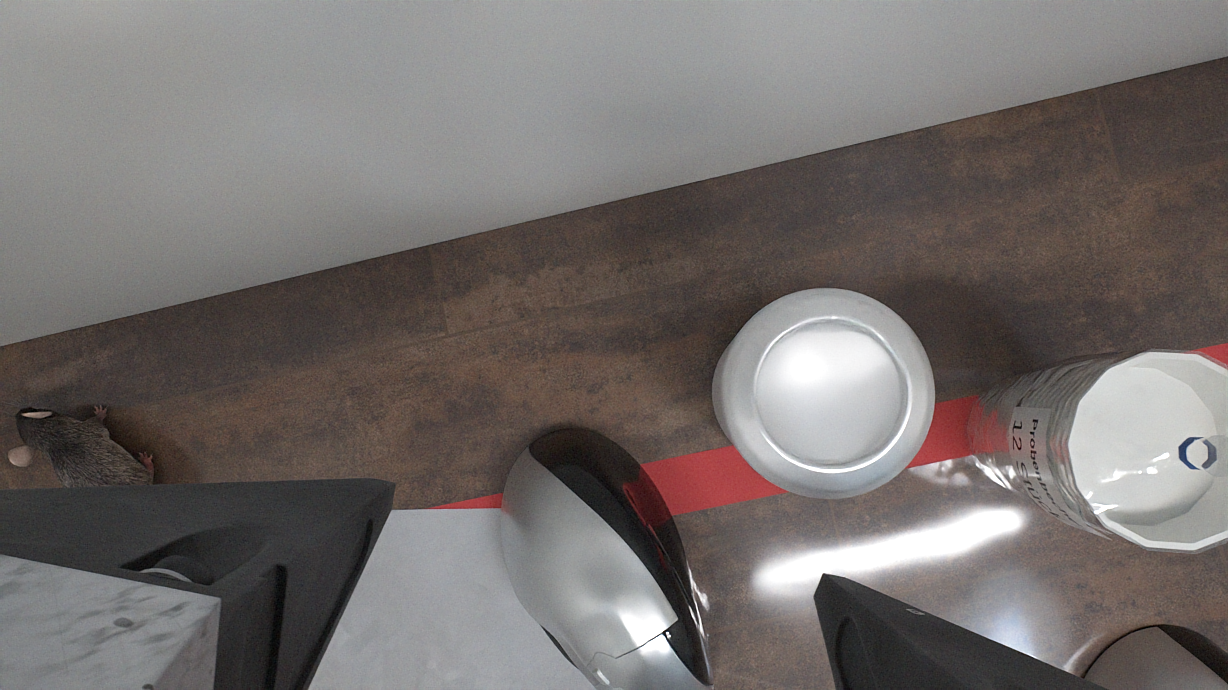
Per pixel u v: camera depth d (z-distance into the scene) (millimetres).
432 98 222
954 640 104
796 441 243
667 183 363
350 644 371
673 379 365
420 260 380
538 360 372
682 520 361
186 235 291
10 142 195
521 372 372
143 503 84
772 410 244
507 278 376
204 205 265
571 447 339
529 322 373
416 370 377
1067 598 344
